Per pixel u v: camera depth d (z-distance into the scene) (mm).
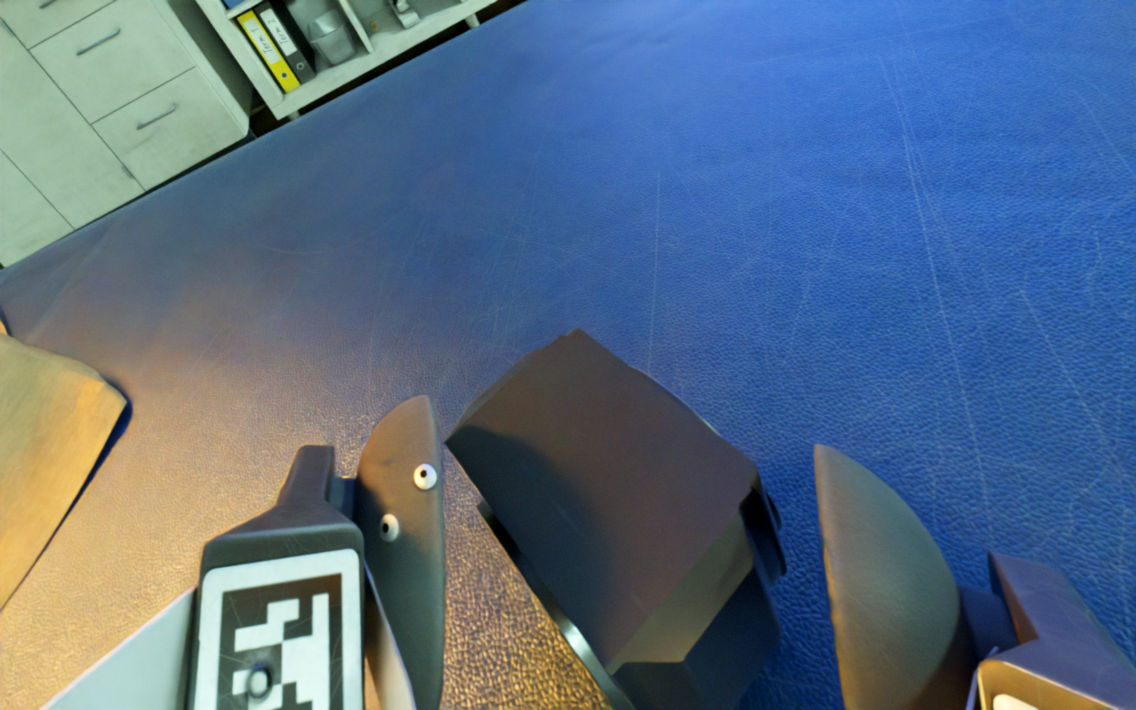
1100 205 134
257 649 65
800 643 100
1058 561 95
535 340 172
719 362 144
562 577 87
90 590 173
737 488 86
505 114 281
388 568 82
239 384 213
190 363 236
